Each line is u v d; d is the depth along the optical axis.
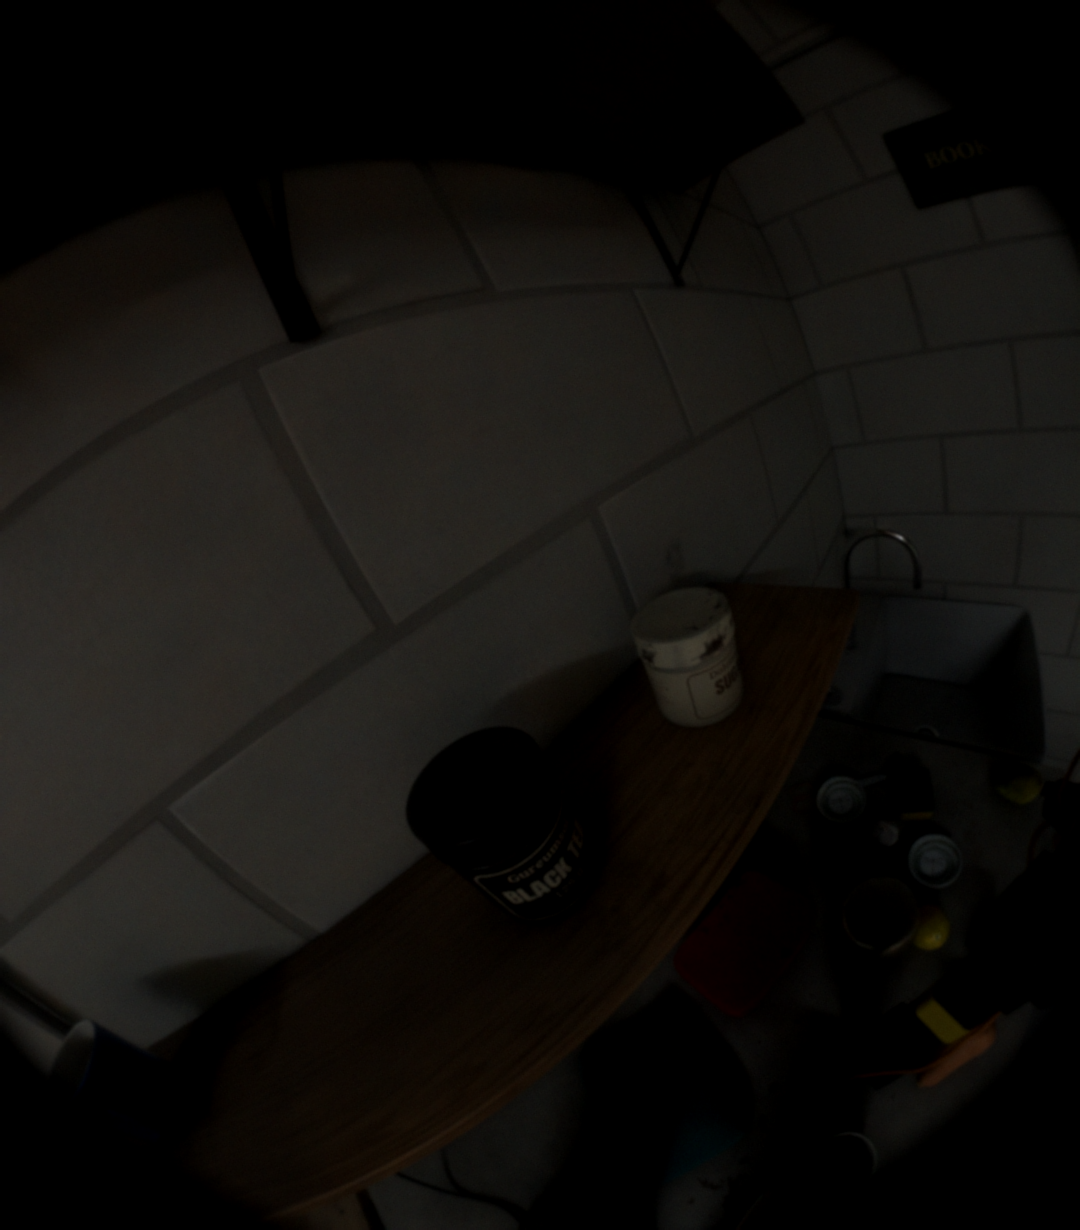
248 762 0.220
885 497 0.839
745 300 0.569
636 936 0.175
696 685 0.276
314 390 0.225
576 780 0.308
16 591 0.123
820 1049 0.240
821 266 0.613
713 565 0.505
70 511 0.143
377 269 0.232
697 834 0.217
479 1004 0.166
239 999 0.188
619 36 0.108
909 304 0.508
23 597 0.126
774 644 0.332
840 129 0.324
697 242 0.477
